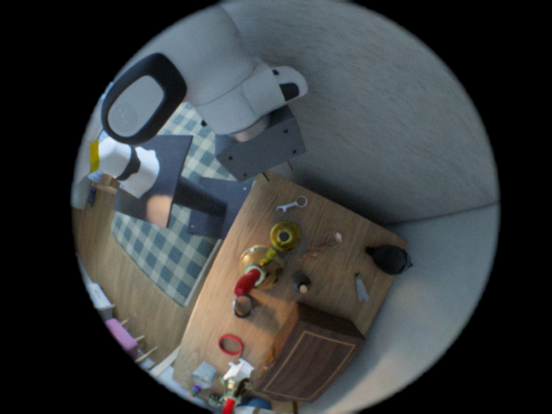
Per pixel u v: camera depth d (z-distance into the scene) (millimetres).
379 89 167
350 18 90
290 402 338
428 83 113
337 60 157
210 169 1359
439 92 112
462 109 102
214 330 389
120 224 1268
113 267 1194
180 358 362
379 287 413
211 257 1248
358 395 230
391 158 277
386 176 337
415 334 243
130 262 1216
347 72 168
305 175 566
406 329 280
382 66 133
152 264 1219
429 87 117
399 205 420
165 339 1100
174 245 1252
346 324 355
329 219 443
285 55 179
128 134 114
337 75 179
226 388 300
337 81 189
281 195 452
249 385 340
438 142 178
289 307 405
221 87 131
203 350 375
